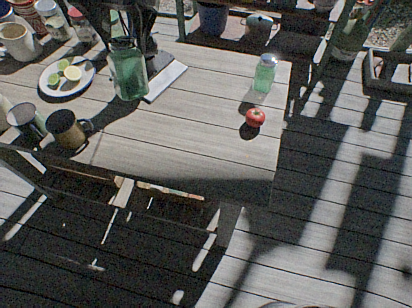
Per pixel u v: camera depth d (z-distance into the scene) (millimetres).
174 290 1308
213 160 740
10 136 787
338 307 1259
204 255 1386
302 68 2030
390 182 1570
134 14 419
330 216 1477
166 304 1278
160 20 2334
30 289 1311
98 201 1273
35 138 762
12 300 1293
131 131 789
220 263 1367
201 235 1435
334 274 1332
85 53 958
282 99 842
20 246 1412
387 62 2013
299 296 1287
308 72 2018
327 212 1488
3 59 948
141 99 848
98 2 443
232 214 908
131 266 1363
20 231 1451
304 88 1931
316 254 1381
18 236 1438
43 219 1483
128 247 1409
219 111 822
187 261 1373
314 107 1847
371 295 1283
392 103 1866
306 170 1615
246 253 1389
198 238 1428
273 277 1332
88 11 428
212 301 1283
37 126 739
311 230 1442
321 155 1664
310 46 1841
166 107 832
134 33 730
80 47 975
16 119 754
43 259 1379
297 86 1941
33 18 948
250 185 703
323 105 1855
